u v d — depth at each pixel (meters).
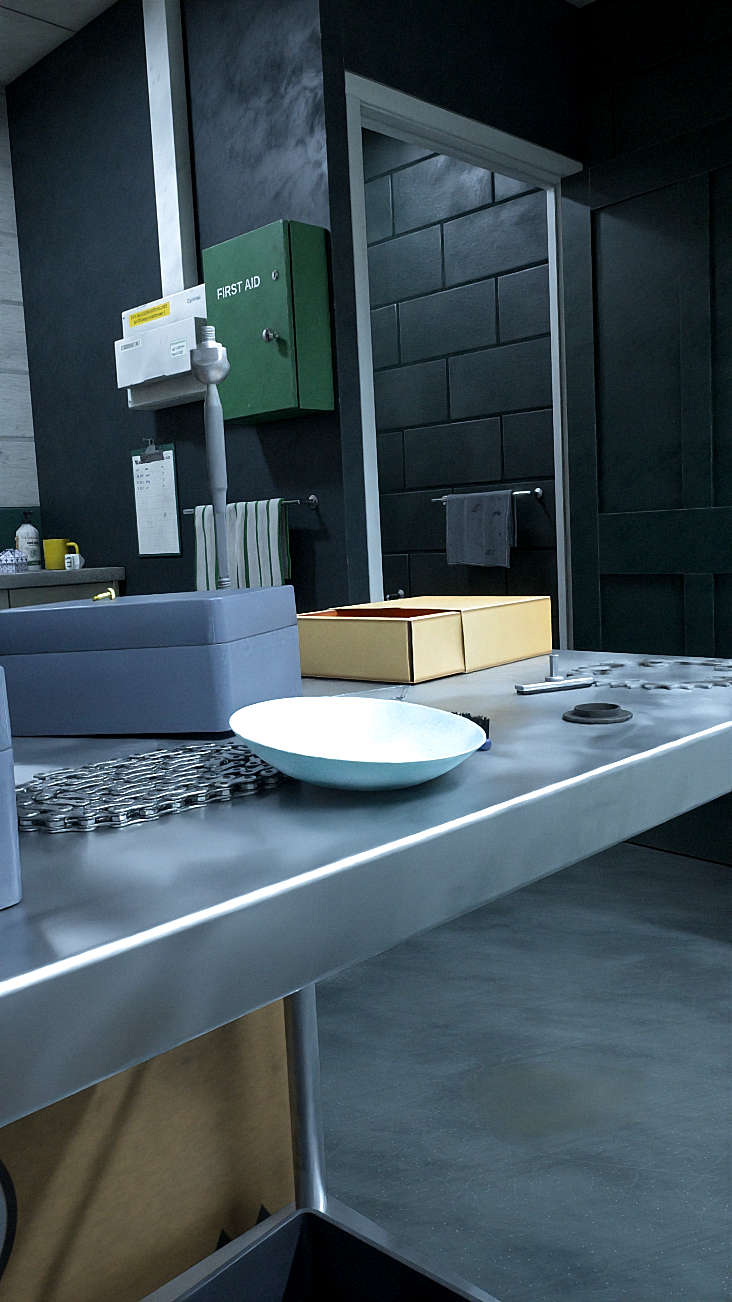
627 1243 1.383
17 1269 0.998
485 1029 1.993
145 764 0.492
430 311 3.568
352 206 2.421
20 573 2.960
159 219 2.751
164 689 0.585
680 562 2.860
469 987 2.180
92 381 3.181
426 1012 2.076
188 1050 1.132
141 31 2.804
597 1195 1.485
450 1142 1.631
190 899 0.324
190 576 2.925
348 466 2.447
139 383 2.782
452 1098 1.757
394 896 0.373
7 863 0.322
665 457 2.875
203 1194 1.155
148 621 0.583
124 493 3.122
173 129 2.667
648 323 2.870
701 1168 1.535
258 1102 1.207
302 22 2.365
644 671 0.767
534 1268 1.345
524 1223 1.433
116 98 2.923
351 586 2.471
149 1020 0.300
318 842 0.378
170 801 0.425
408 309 3.639
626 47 2.945
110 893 0.333
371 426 2.497
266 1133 1.217
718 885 2.711
